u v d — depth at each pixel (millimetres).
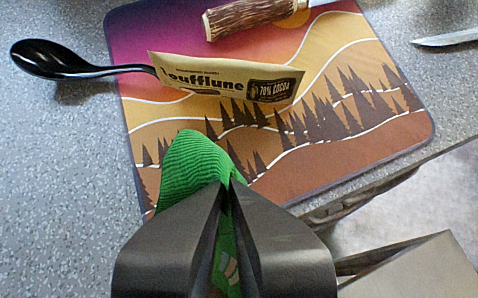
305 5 362
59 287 252
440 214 1210
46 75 319
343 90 335
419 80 347
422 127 319
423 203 1227
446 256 437
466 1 400
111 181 289
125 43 353
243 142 307
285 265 69
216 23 333
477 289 420
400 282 421
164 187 161
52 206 278
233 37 361
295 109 324
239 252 113
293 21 374
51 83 331
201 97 327
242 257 112
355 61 352
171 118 315
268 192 287
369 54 357
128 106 320
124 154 301
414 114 325
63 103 322
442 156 1312
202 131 310
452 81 347
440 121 326
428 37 373
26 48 313
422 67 354
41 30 360
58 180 288
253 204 105
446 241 445
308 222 949
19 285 251
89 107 321
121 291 67
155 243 74
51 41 320
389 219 1197
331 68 347
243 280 105
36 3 377
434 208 1220
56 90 328
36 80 332
